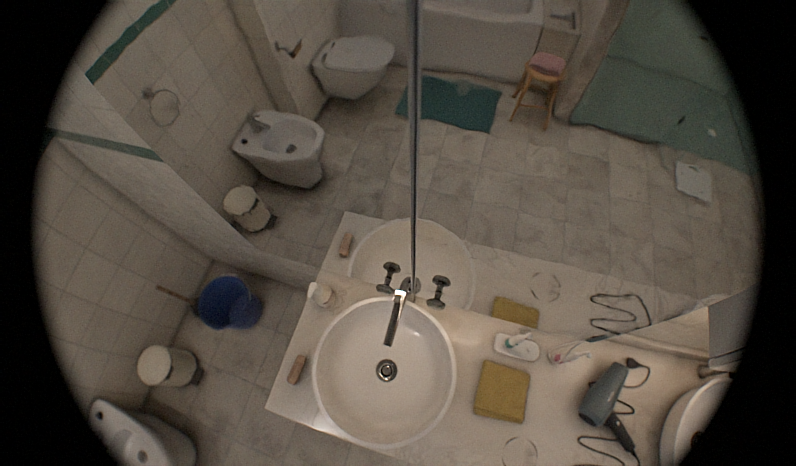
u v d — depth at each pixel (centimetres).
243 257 159.2
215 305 171.5
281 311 182.1
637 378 92.6
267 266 160.3
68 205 104.2
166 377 143.0
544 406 91.3
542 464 84.1
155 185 100.6
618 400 89.8
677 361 93.6
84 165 107.6
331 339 94.1
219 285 169.5
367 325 101.7
